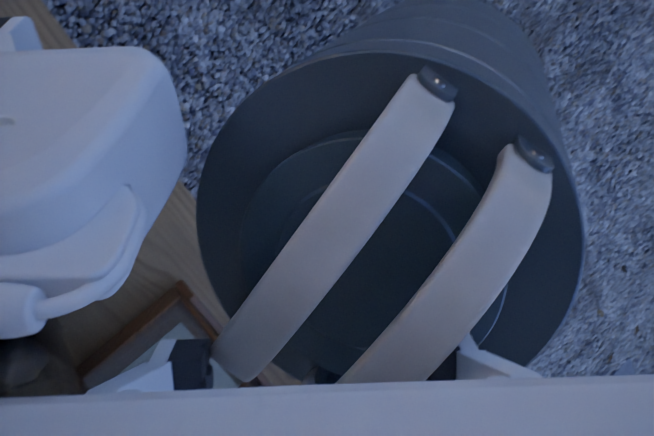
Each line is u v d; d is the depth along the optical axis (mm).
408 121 167
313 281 166
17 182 138
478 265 162
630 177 2320
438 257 196
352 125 204
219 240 233
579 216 197
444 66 190
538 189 174
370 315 210
